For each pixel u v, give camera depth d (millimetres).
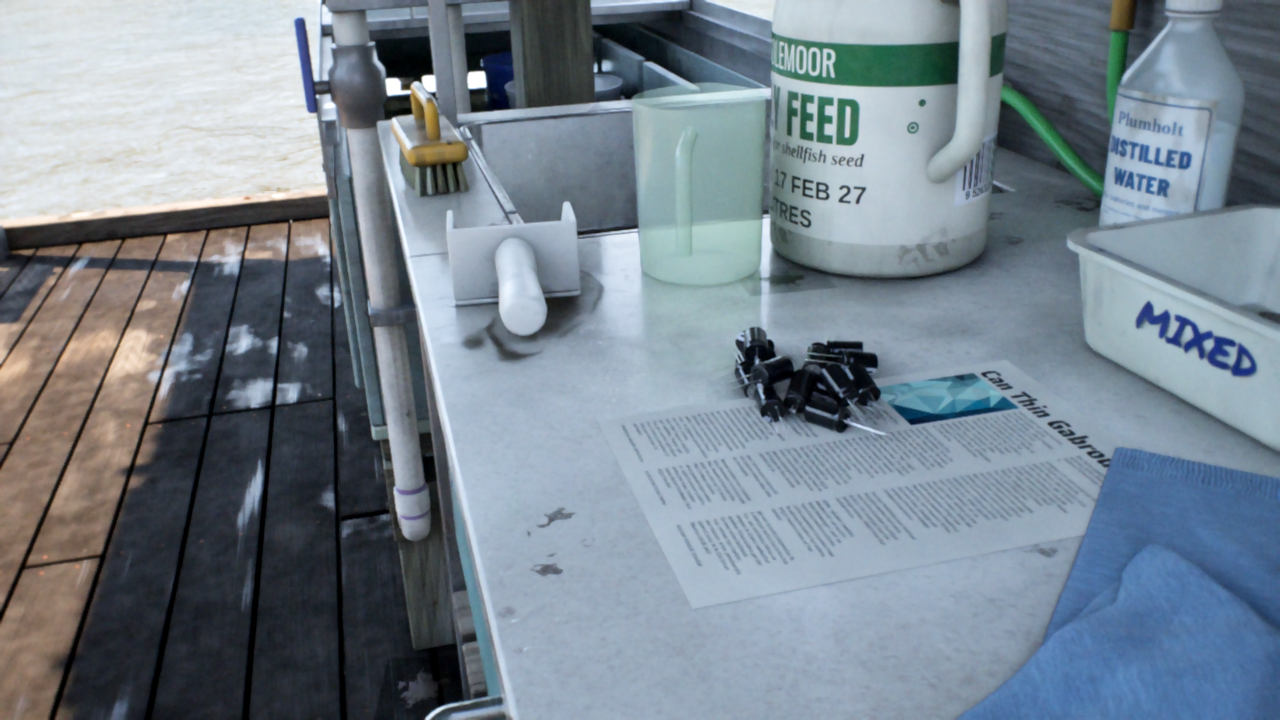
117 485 2358
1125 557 443
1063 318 680
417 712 1686
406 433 1542
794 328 680
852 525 476
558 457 540
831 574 443
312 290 3441
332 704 1708
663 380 617
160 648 1852
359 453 2454
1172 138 671
